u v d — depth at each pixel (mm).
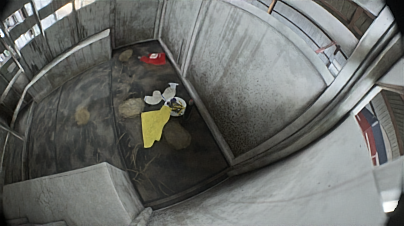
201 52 917
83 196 270
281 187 227
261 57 506
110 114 914
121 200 366
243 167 717
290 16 4377
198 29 806
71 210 165
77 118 731
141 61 1317
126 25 1199
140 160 809
